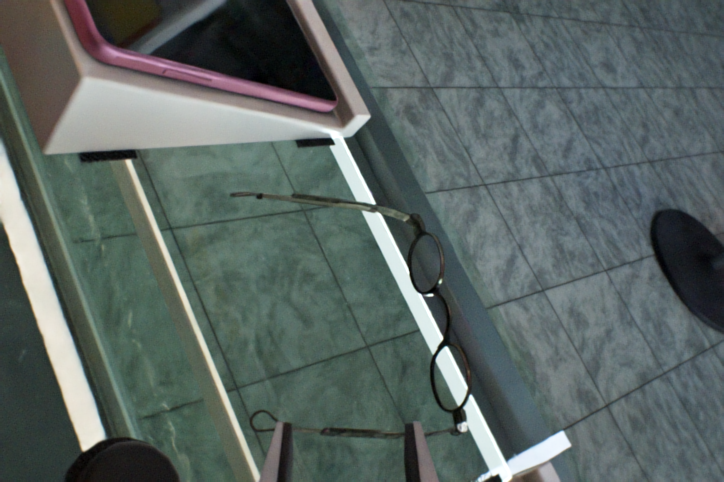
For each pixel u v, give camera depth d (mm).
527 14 2936
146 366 1348
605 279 2328
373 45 2240
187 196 1583
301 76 389
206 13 350
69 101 287
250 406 1425
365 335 1671
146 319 1393
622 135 2885
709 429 2247
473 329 419
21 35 309
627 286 2379
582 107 2811
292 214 1726
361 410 1566
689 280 2568
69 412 725
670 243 2624
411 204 441
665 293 2489
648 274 2488
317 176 1833
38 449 693
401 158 457
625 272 2413
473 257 2018
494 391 412
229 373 1435
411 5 2476
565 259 2258
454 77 2408
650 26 3638
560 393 1946
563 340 2061
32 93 308
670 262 2563
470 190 2158
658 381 2220
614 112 2945
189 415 1348
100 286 1373
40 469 686
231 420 568
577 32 3120
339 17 2212
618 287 2347
